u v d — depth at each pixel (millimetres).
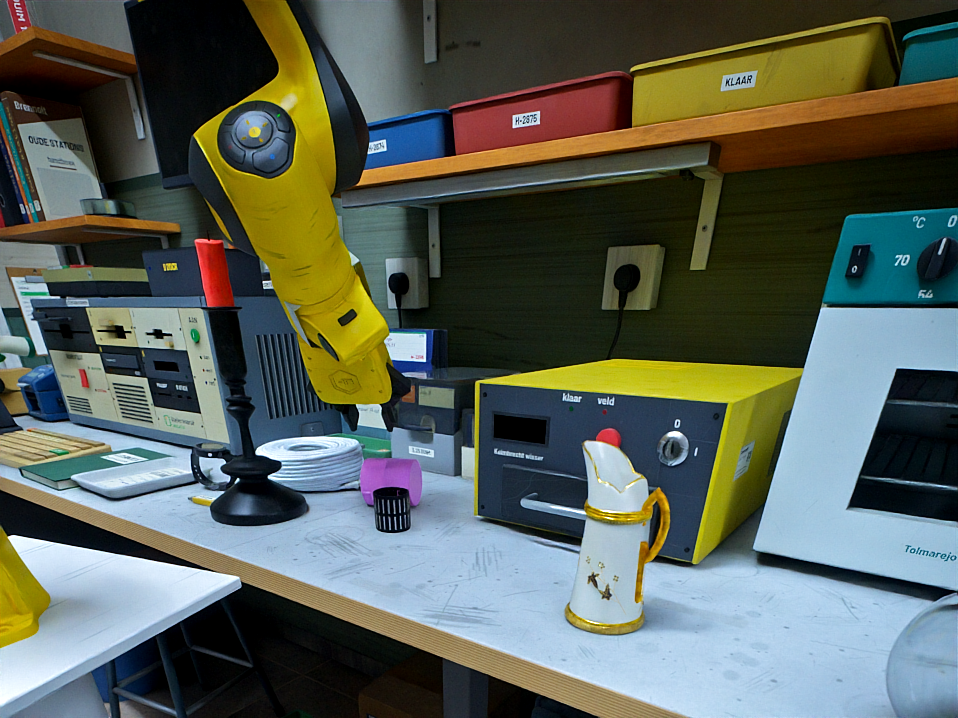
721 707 432
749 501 757
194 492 924
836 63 586
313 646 2008
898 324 503
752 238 857
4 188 1512
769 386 653
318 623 1947
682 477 613
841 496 582
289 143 499
